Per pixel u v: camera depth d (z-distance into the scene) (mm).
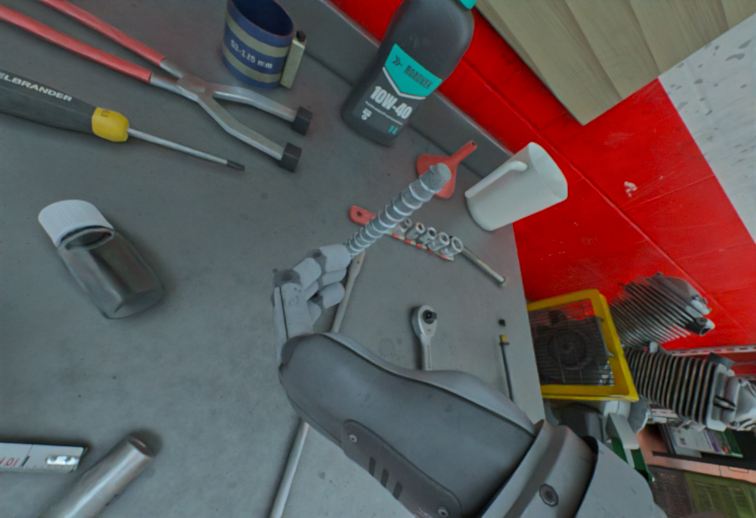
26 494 161
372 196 417
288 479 225
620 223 769
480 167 623
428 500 74
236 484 214
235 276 268
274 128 360
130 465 172
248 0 334
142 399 202
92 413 186
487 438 73
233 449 220
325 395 88
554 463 67
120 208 236
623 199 689
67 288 201
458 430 74
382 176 448
